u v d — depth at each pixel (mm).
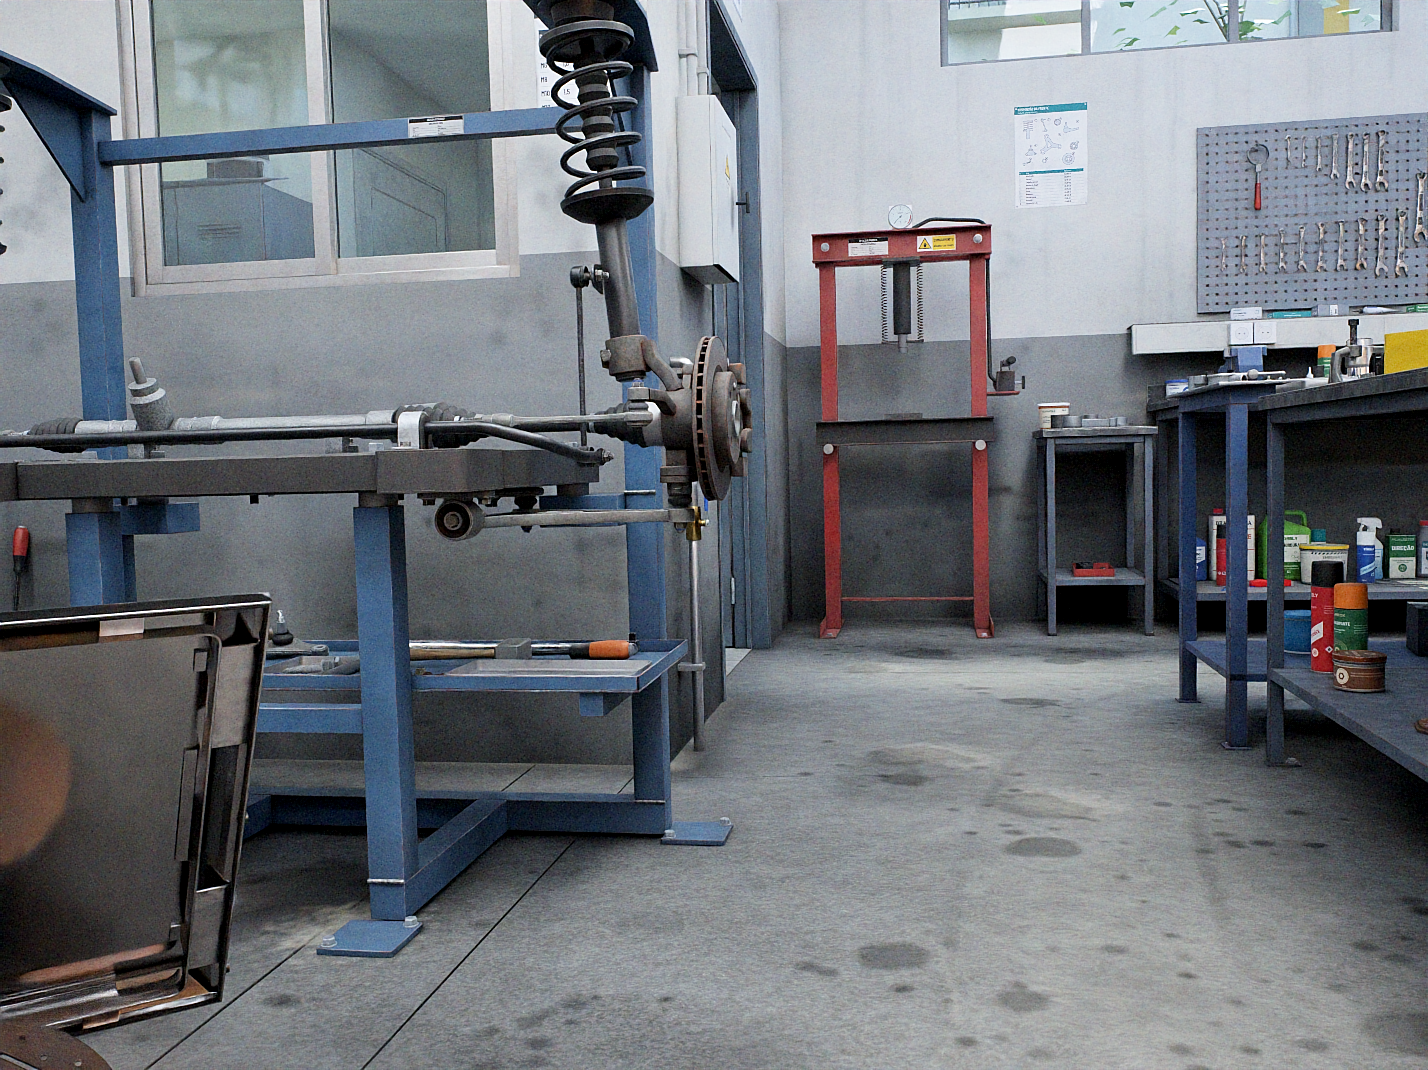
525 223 2951
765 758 3027
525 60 2925
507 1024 1619
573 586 2990
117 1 3100
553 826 2432
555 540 2990
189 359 3120
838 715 3511
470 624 3041
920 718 3442
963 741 3152
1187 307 5278
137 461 1959
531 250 2953
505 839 2423
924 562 5535
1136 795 2617
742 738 3251
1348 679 2515
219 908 1423
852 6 5429
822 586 5619
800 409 5584
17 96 2329
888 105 5431
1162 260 5283
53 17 3121
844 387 5544
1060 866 2180
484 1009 1665
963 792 2675
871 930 1908
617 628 2979
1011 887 2081
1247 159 5173
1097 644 4682
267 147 2449
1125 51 5328
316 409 3072
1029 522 5447
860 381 5530
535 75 2923
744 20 4422
